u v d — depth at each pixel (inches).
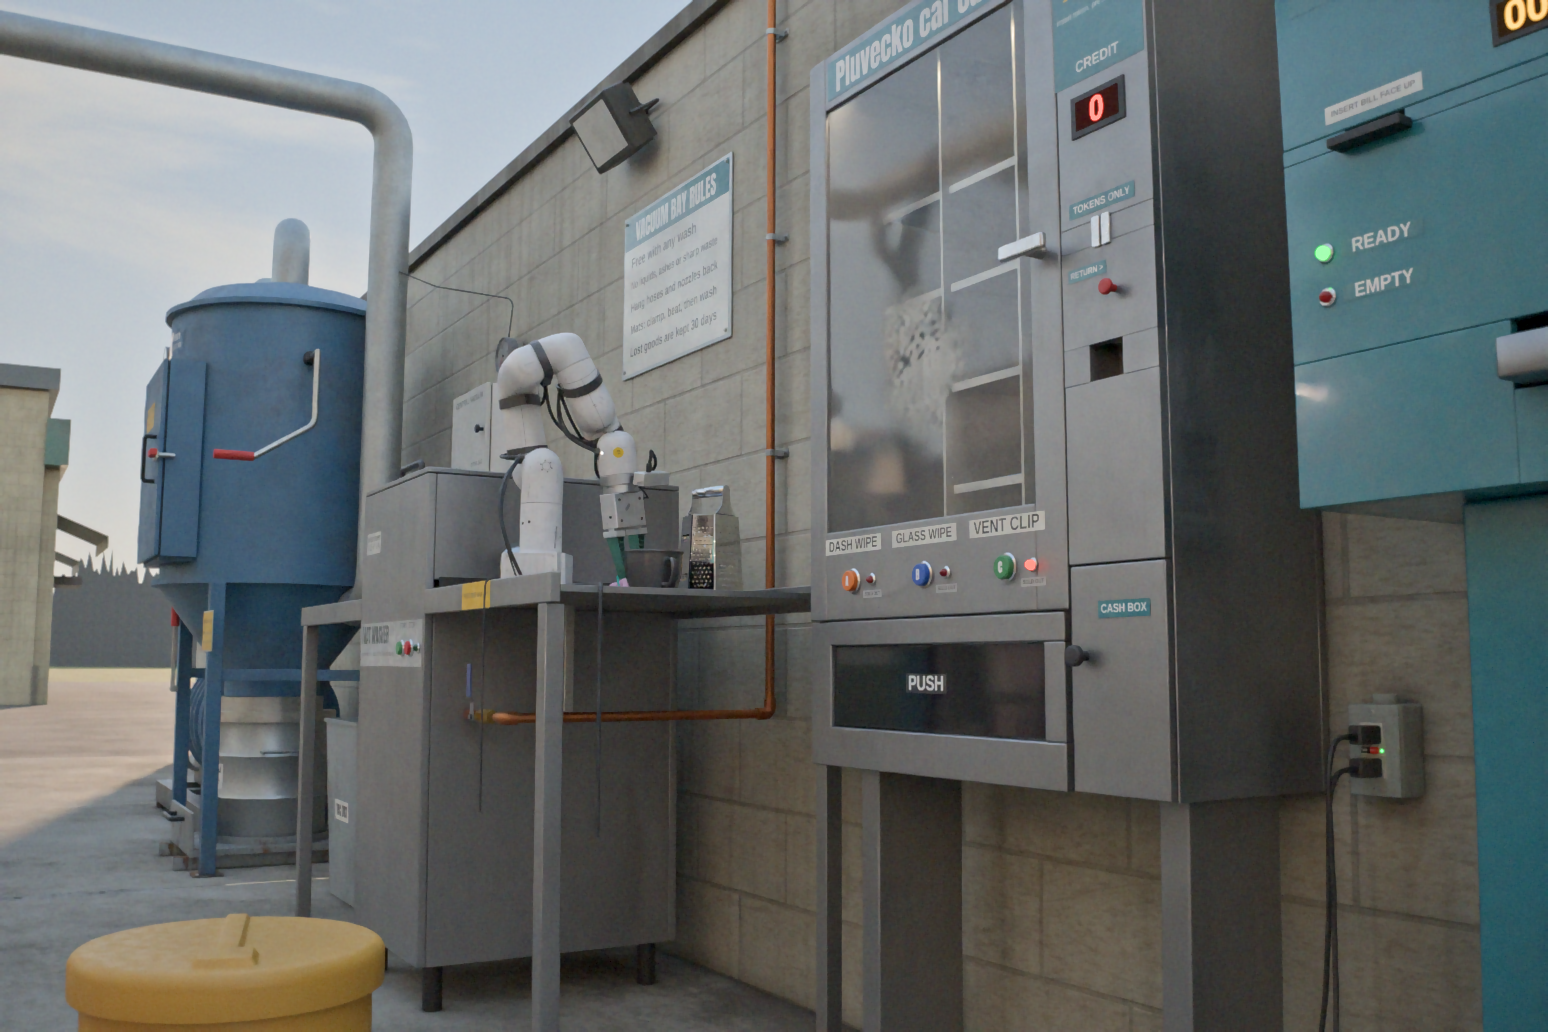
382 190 186.48
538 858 86.87
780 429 120.28
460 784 111.11
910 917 89.07
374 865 119.76
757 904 118.91
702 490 107.64
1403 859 66.23
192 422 185.13
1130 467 67.09
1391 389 54.75
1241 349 69.27
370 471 182.20
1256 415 69.41
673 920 120.04
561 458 163.94
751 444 124.55
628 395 148.36
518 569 97.44
